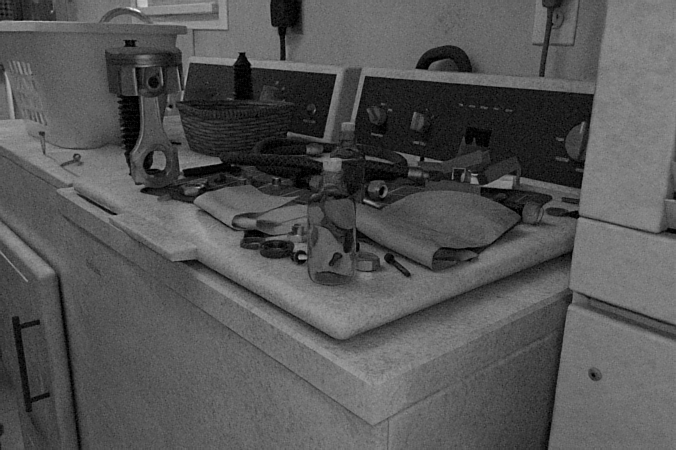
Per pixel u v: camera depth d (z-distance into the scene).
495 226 0.617
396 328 0.483
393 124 1.148
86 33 1.118
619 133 0.351
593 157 0.365
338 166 0.480
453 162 0.805
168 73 0.756
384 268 0.536
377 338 0.466
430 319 0.499
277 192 0.783
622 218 0.359
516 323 0.512
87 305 0.896
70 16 2.790
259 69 1.464
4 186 1.289
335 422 0.457
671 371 0.354
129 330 0.774
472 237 0.610
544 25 1.035
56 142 1.232
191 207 0.718
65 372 1.118
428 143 1.082
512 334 0.512
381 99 1.176
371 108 1.162
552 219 0.693
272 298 0.503
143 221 0.674
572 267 0.389
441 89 1.071
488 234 0.610
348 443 0.449
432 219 0.654
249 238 0.597
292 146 1.024
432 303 0.507
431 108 1.084
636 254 0.356
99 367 0.905
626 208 0.356
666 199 0.339
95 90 1.169
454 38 1.186
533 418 0.576
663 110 0.331
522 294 0.552
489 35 1.125
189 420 0.675
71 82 1.148
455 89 1.048
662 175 0.337
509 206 0.683
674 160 0.335
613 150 0.356
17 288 1.190
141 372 0.768
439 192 0.695
